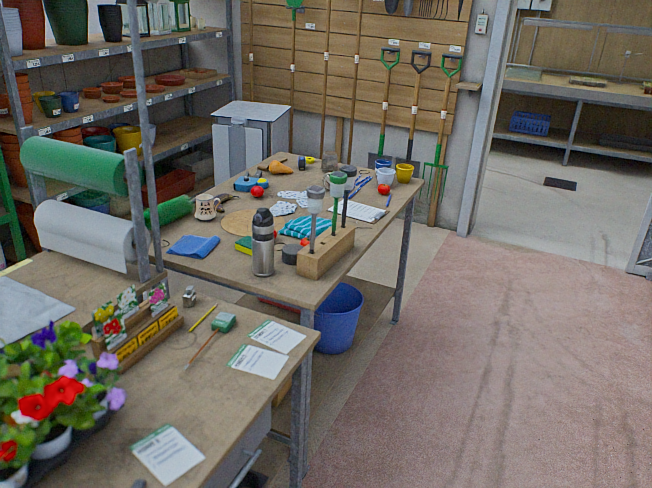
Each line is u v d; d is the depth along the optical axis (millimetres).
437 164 3952
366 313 2834
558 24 5576
